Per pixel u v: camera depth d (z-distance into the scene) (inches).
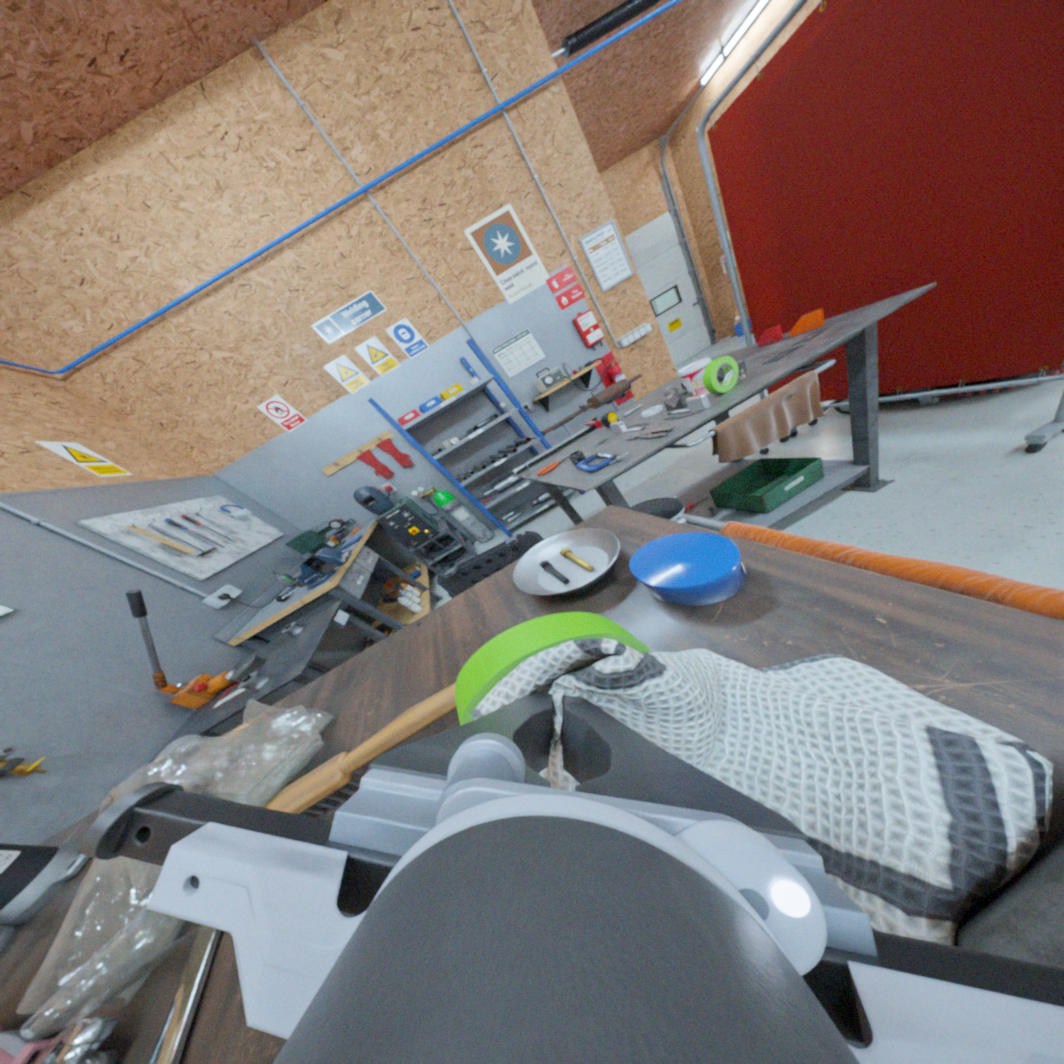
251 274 76.23
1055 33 24.82
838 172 37.39
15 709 31.62
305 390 89.57
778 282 49.70
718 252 203.08
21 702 32.26
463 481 98.15
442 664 13.59
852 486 51.75
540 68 73.38
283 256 76.27
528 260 89.45
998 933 2.68
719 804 2.44
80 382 76.92
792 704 5.85
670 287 214.48
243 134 66.50
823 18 31.05
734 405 36.02
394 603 97.79
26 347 72.04
